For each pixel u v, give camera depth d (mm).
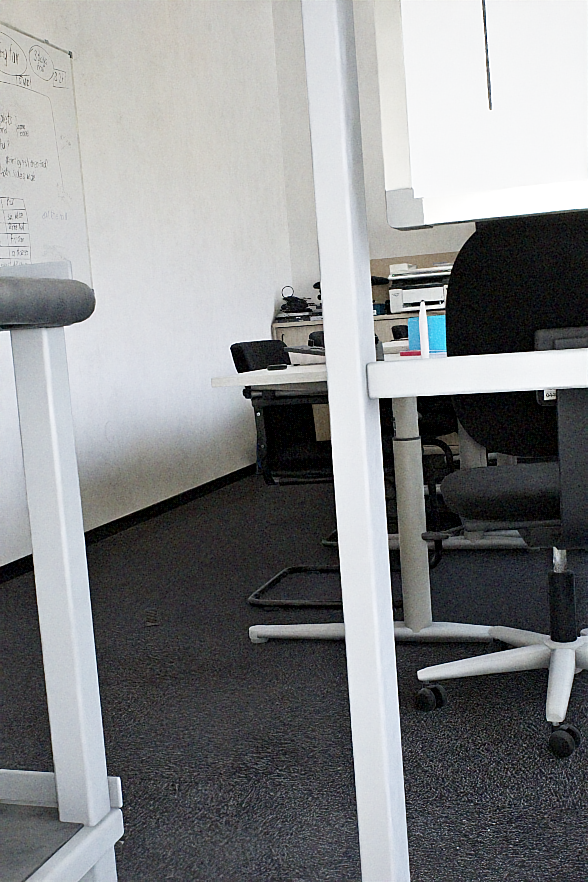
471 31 690
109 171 4774
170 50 5463
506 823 1742
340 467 735
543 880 1558
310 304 6798
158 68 5315
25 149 4081
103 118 4739
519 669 2258
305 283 7219
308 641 2847
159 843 1762
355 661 749
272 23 7058
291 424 3435
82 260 4470
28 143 4103
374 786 756
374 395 735
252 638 2866
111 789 684
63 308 512
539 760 1978
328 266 720
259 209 6674
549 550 3726
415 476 2676
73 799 662
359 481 732
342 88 705
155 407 5136
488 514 2056
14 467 3964
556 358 694
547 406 1974
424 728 2176
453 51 695
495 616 2953
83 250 4482
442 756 2029
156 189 5239
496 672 2260
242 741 2178
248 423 6344
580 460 1928
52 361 635
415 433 2674
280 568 3757
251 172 6559
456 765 1983
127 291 4899
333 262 719
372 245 7046
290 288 7212
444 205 704
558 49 676
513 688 2371
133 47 5054
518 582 3311
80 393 4453
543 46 678
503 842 1680
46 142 4230
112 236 4779
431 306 6382
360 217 738
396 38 701
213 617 3164
